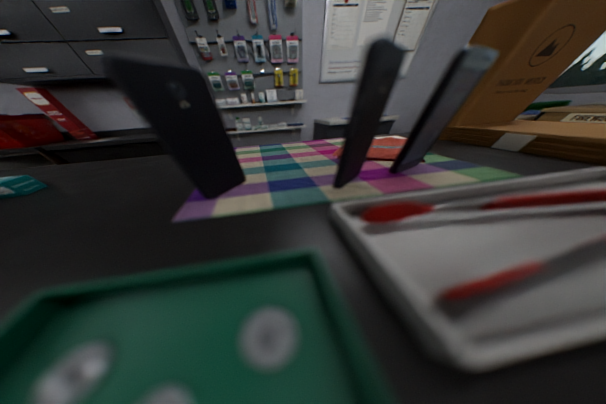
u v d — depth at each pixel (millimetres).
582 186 149
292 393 52
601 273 79
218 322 71
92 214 166
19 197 217
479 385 53
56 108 1058
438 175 193
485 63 131
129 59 87
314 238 116
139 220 150
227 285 86
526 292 74
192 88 117
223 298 80
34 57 877
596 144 192
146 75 94
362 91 99
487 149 272
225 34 1017
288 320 69
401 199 130
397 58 106
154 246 119
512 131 252
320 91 1368
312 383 54
